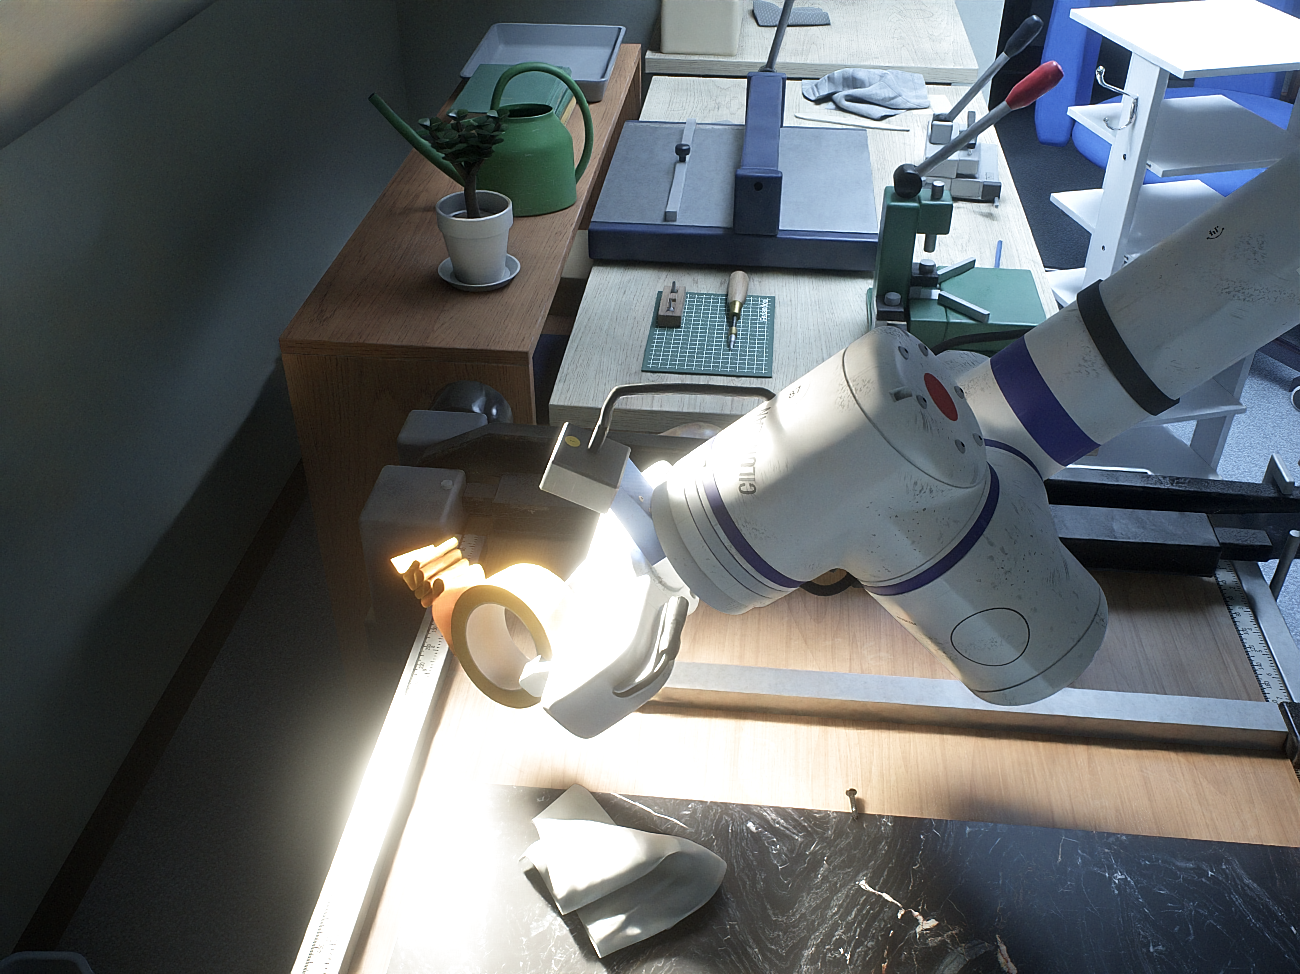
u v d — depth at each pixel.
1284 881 0.791
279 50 2.399
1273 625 0.996
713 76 2.403
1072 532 1.010
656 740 0.889
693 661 0.955
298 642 2.283
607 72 2.002
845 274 1.634
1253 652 0.964
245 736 2.095
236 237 2.255
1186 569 1.009
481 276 1.456
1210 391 1.981
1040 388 0.762
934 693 0.900
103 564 1.858
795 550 0.669
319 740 2.088
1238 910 0.774
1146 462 2.059
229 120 2.197
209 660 2.219
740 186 1.569
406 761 0.851
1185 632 0.983
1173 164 1.671
